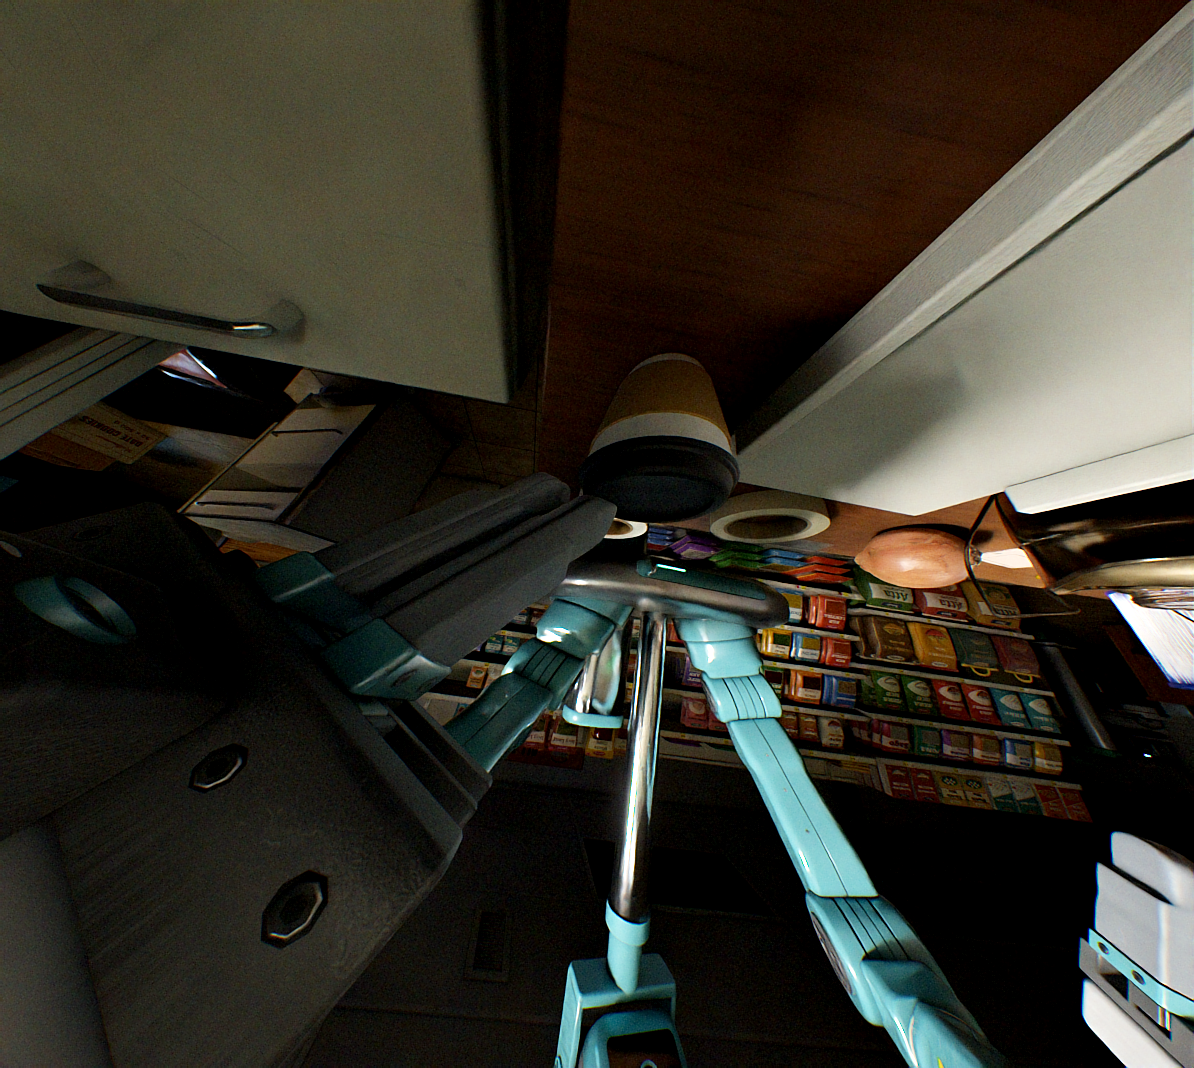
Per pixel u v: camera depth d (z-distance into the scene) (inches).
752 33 2.76
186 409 62.17
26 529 100.22
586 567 18.25
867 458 6.19
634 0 2.69
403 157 4.29
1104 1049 55.97
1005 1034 55.97
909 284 3.24
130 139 4.52
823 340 5.25
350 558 2.48
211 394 55.85
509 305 6.47
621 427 4.55
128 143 4.56
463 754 2.47
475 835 86.80
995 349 3.90
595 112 3.30
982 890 95.33
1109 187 2.17
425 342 7.20
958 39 2.66
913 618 73.74
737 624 21.67
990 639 75.63
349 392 45.15
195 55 3.70
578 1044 12.70
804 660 70.45
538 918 64.71
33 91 4.19
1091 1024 6.15
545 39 4.53
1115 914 6.30
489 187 4.52
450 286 5.89
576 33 2.88
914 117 3.05
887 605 75.50
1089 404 4.40
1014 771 67.39
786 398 4.73
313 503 34.33
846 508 10.50
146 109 4.20
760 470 7.14
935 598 76.14
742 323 5.17
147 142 4.52
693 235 4.16
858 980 11.58
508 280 6.17
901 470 6.38
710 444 3.97
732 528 12.43
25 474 97.00
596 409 7.63
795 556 78.13
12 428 9.18
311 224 5.23
